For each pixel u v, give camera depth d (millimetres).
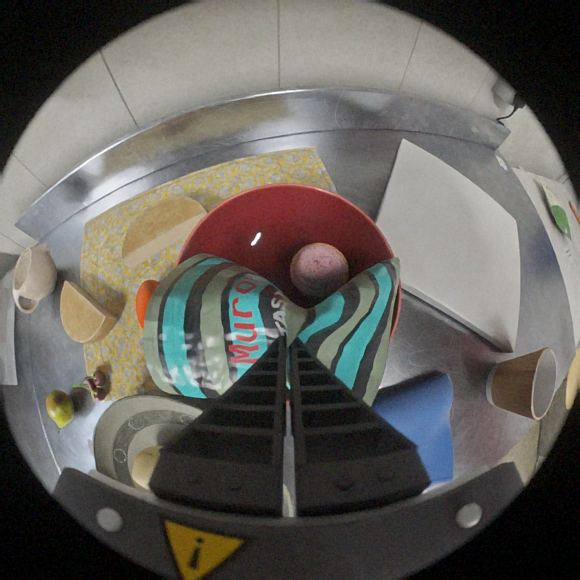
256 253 283
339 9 127
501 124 331
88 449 222
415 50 189
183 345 142
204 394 161
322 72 261
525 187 391
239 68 229
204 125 293
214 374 144
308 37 187
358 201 324
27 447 190
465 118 316
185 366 145
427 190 309
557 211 324
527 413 145
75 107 155
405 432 219
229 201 242
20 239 298
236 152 351
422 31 137
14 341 259
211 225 245
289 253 285
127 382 253
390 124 361
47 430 218
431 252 279
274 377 89
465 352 266
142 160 308
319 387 79
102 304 280
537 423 892
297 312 118
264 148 353
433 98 306
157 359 148
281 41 191
